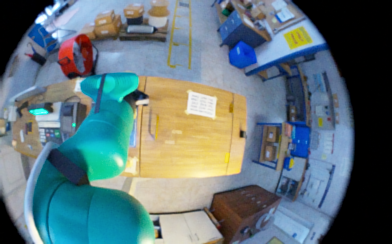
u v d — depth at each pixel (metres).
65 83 0.550
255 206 1.304
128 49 1.419
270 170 2.303
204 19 1.587
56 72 1.133
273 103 2.128
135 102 0.221
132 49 1.433
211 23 1.627
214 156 0.828
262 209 1.157
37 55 0.590
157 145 0.740
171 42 1.538
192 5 1.480
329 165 0.779
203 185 1.878
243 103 0.847
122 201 0.056
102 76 0.120
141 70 1.510
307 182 1.523
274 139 1.658
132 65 1.472
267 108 2.076
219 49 1.716
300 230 0.760
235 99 0.826
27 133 0.460
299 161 1.814
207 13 1.578
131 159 0.706
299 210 1.265
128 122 0.147
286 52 0.763
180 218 1.591
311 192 1.240
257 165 2.137
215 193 1.948
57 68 1.123
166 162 0.761
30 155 0.485
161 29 1.347
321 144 1.209
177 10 1.449
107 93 0.136
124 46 1.395
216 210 1.715
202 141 0.797
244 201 1.510
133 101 0.203
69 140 0.070
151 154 0.737
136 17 1.011
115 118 0.120
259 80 1.974
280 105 2.216
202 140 0.797
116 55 1.393
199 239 1.113
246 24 0.873
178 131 0.758
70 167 0.055
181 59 1.605
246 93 1.905
